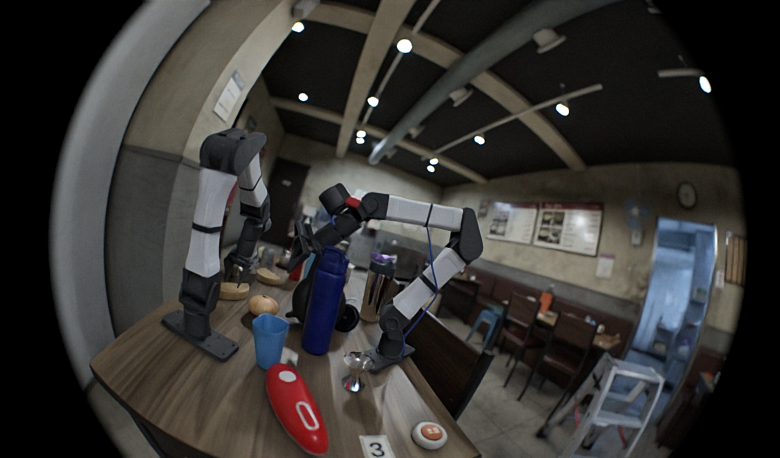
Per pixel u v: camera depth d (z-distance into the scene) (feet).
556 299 7.395
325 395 1.062
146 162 1.280
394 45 4.920
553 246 8.429
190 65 1.244
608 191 6.043
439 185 19.797
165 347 0.671
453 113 8.047
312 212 15.397
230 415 0.591
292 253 1.588
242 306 1.670
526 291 9.032
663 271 8.411
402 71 6.193
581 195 7.400
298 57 5.855
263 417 0.697
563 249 7.876
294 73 6.985
